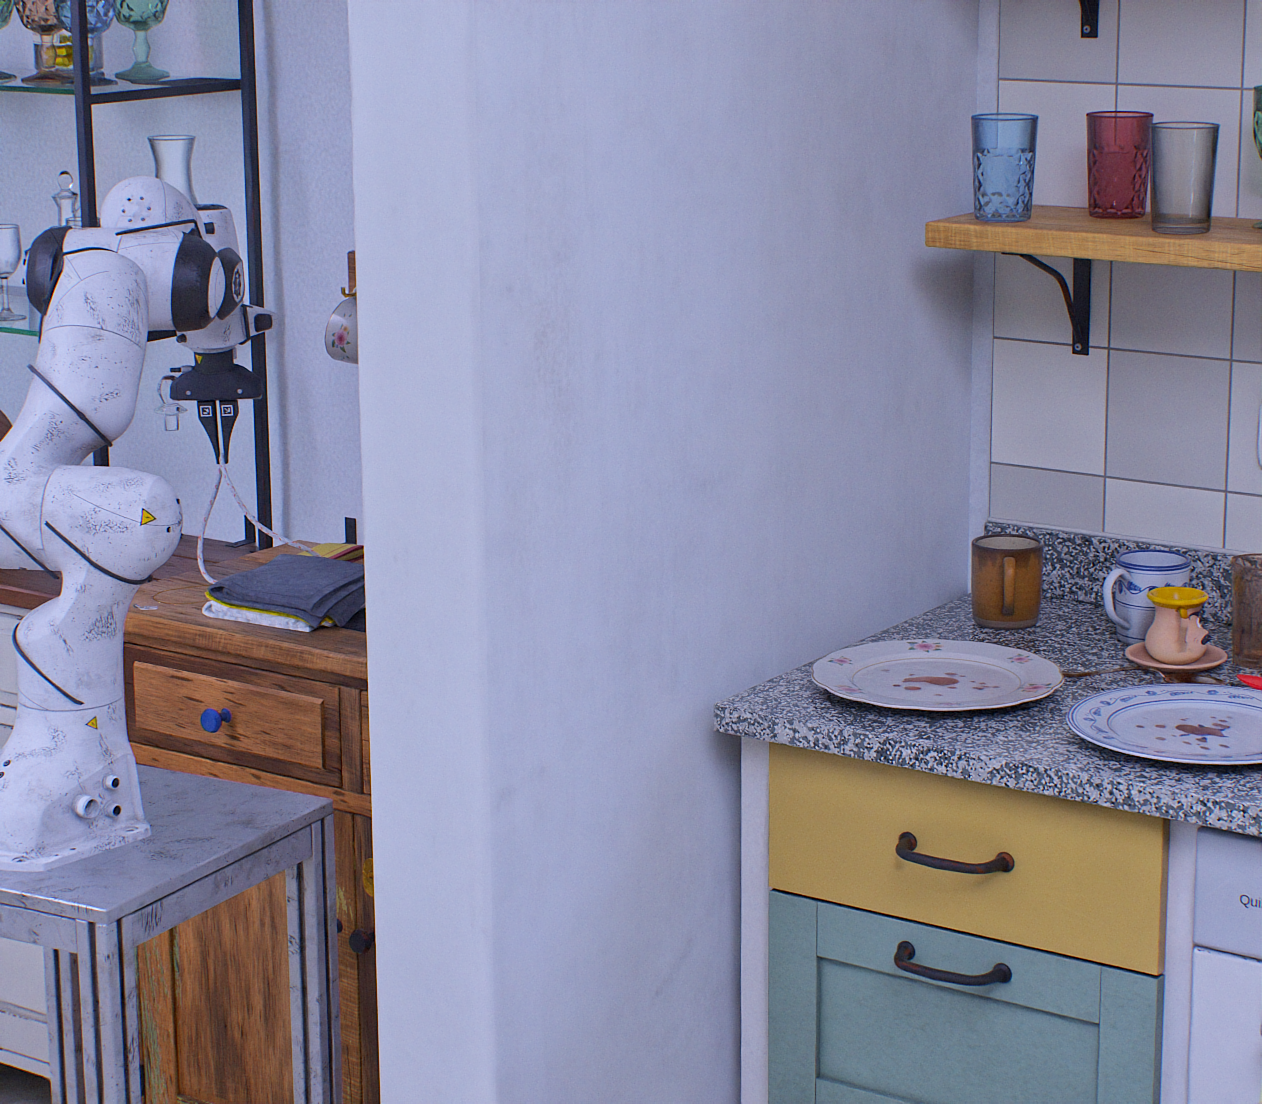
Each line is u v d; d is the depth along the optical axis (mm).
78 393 3007
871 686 3035
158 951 3813
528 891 2820
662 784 2994
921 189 3286
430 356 2682
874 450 3271
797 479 3141
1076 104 3288
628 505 2879
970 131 3364
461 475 2688
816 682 3010
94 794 3014
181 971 3796
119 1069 2880
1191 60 3198
